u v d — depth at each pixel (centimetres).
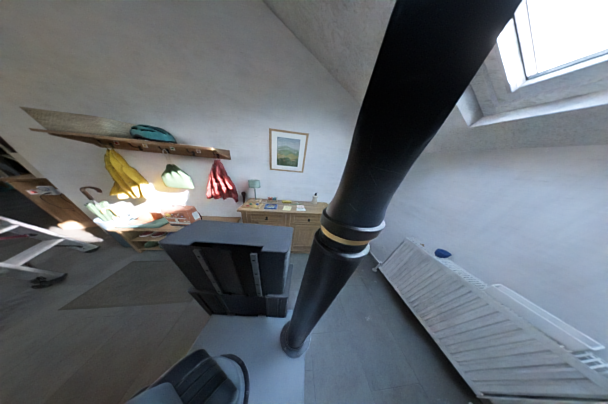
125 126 85.5
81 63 76.0
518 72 46.8
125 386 59.0
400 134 5.2
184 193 130.0
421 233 102.5
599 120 40.6
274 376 28.9
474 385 60.6
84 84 81.0
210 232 24.5
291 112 98.4
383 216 8.0
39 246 100.1
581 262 46.4
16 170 221.4
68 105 85.9
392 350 79.9
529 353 48.4
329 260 10.3
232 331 35.4
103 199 126.5
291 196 142.9
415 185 111.3
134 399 13.8
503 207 64.4
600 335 42.6
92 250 124.5
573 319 46.8
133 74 80.3
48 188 126.7
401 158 5.7
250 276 26.6
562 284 49.2
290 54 80.9
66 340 70.4
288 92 91.4
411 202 113.5
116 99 86.2
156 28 71.1
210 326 35.9
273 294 31.5
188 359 20.0
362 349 78.9
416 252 93.9
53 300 86.6
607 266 42.6
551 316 48.2
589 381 38.9
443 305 75.4
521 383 49.5
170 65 79.4
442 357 79.1
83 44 72.2
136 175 110.4
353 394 63.2
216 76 83.8
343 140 113.3
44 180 125.9
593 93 40.4
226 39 75.4
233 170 120.6
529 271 56.0
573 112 42.1
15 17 65.6
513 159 62.8
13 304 82.5
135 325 78.9
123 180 109.2
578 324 45.9
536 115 47.8
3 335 69.8
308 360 72.4
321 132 108.1
